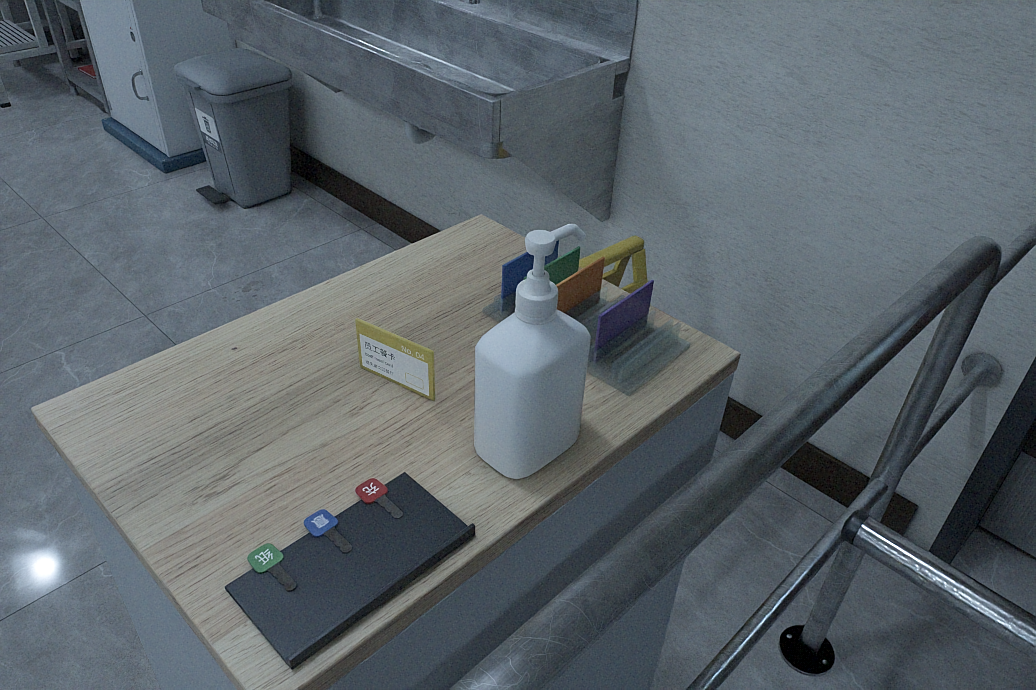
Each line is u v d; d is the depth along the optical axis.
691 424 0.844
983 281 1.058
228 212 2.949
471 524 0.641
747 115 1.708
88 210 2.919
